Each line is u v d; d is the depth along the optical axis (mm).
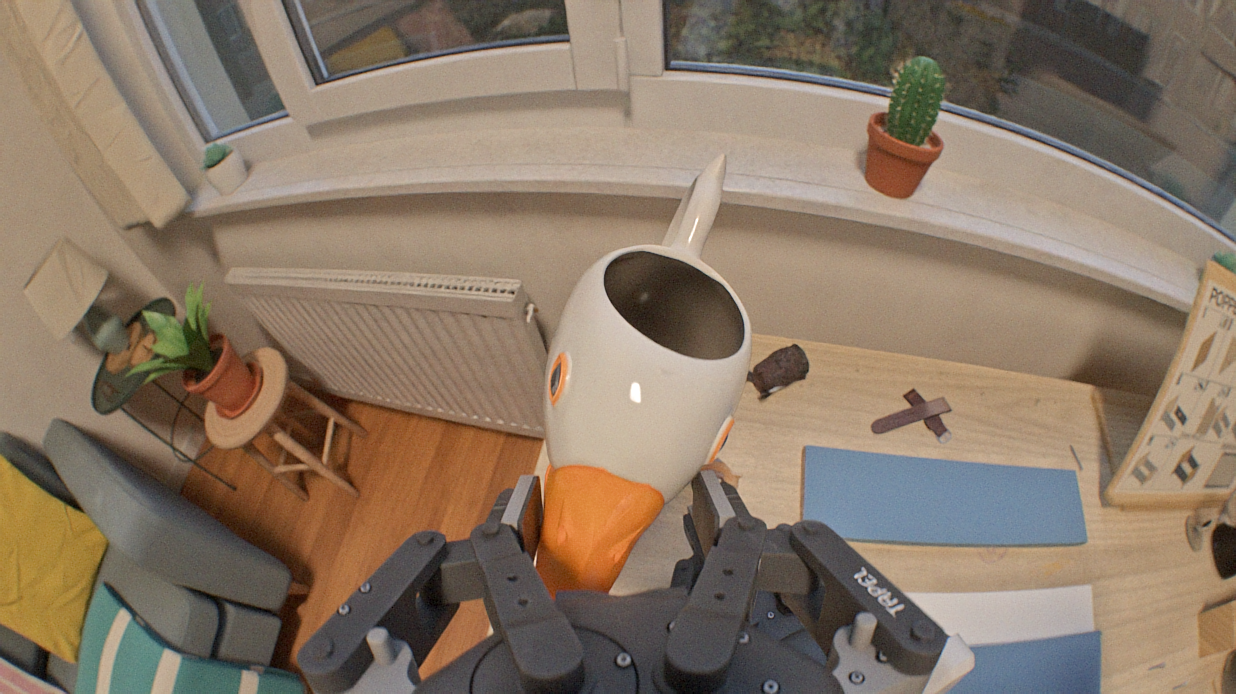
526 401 917
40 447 569
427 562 104
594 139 541
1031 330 538
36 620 317
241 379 774
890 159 406
